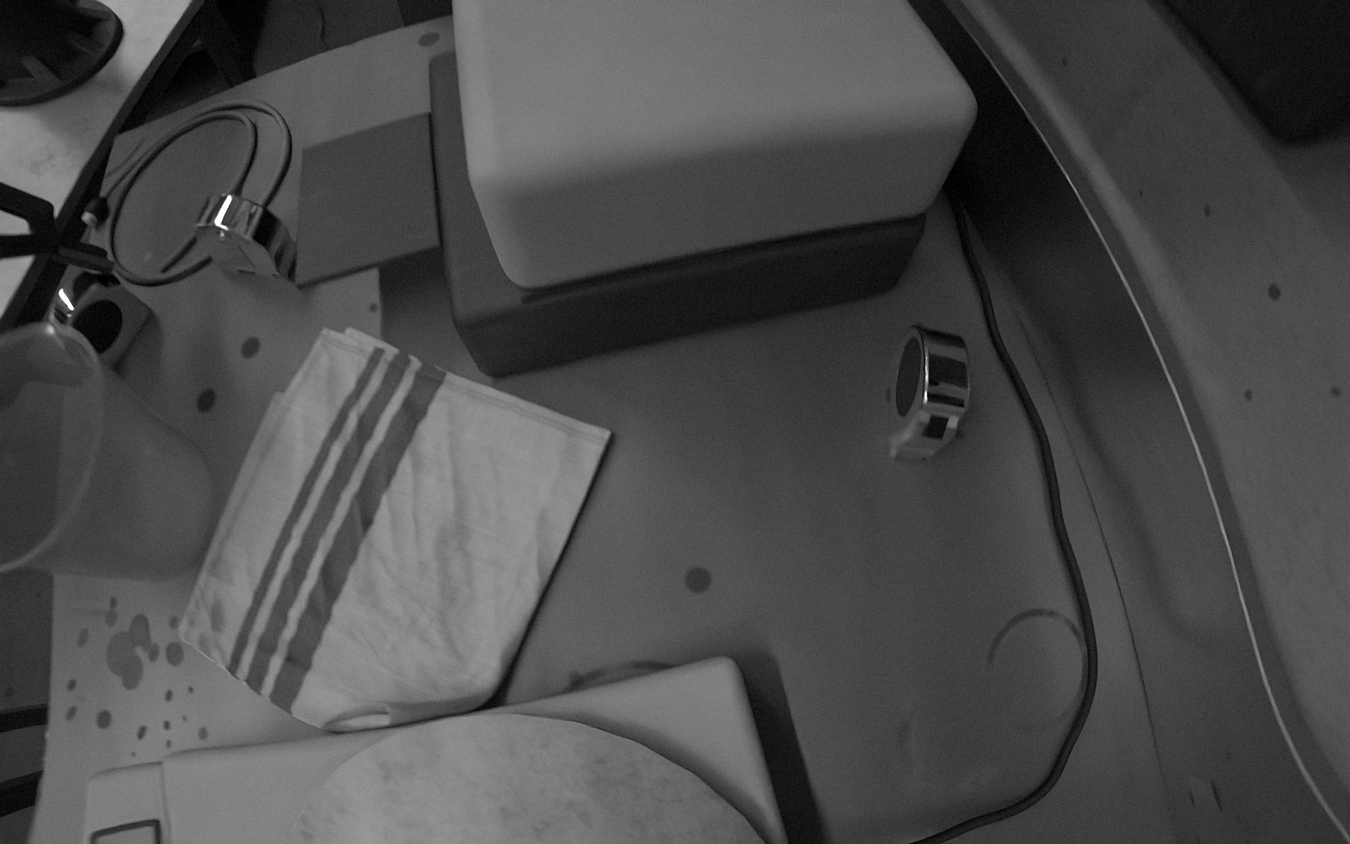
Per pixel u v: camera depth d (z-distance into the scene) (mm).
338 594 324
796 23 255
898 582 340
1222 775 252
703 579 338
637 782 248
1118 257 294
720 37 250
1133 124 272
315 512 338
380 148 345
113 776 248
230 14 1818
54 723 291
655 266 311
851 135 249
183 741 294
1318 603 216
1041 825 294
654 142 235
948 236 412
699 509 350
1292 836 222
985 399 375
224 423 358
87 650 306
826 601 336
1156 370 281
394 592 326
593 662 323
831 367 378
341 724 285
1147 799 296
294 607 320
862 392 374
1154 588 306
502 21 252
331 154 344
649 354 378
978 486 358
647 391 371
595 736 253
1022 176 348
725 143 240
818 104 240
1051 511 353
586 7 256
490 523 340
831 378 376
